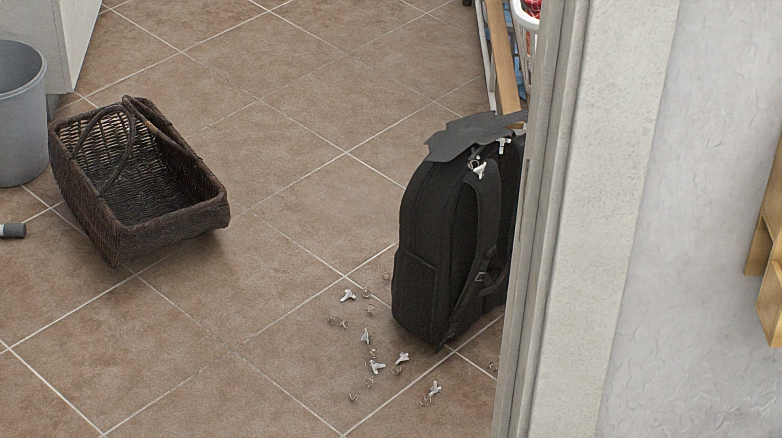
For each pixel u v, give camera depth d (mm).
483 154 2341
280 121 3168
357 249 2797
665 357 1224
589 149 1047
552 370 1214
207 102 3223
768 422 1288
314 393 2460
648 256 1140
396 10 3612
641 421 1282
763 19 985
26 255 2747
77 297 2649
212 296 2665
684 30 990
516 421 1294
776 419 1286
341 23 3546
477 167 2273
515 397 1303
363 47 3451
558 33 1043
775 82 1023
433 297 2459
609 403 1264
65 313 2611
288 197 2932
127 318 2605
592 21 970
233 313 2627
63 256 2748
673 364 1230
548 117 1096
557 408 1249
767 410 1277
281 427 2390
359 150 3083
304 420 2406
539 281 1156
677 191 1093
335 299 2669
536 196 1152
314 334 2587
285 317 2623
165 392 2450
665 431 1293
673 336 1206
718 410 1275
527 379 1239
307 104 3230
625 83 1006
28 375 2473
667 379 1244
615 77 1002
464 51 3451
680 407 1270
